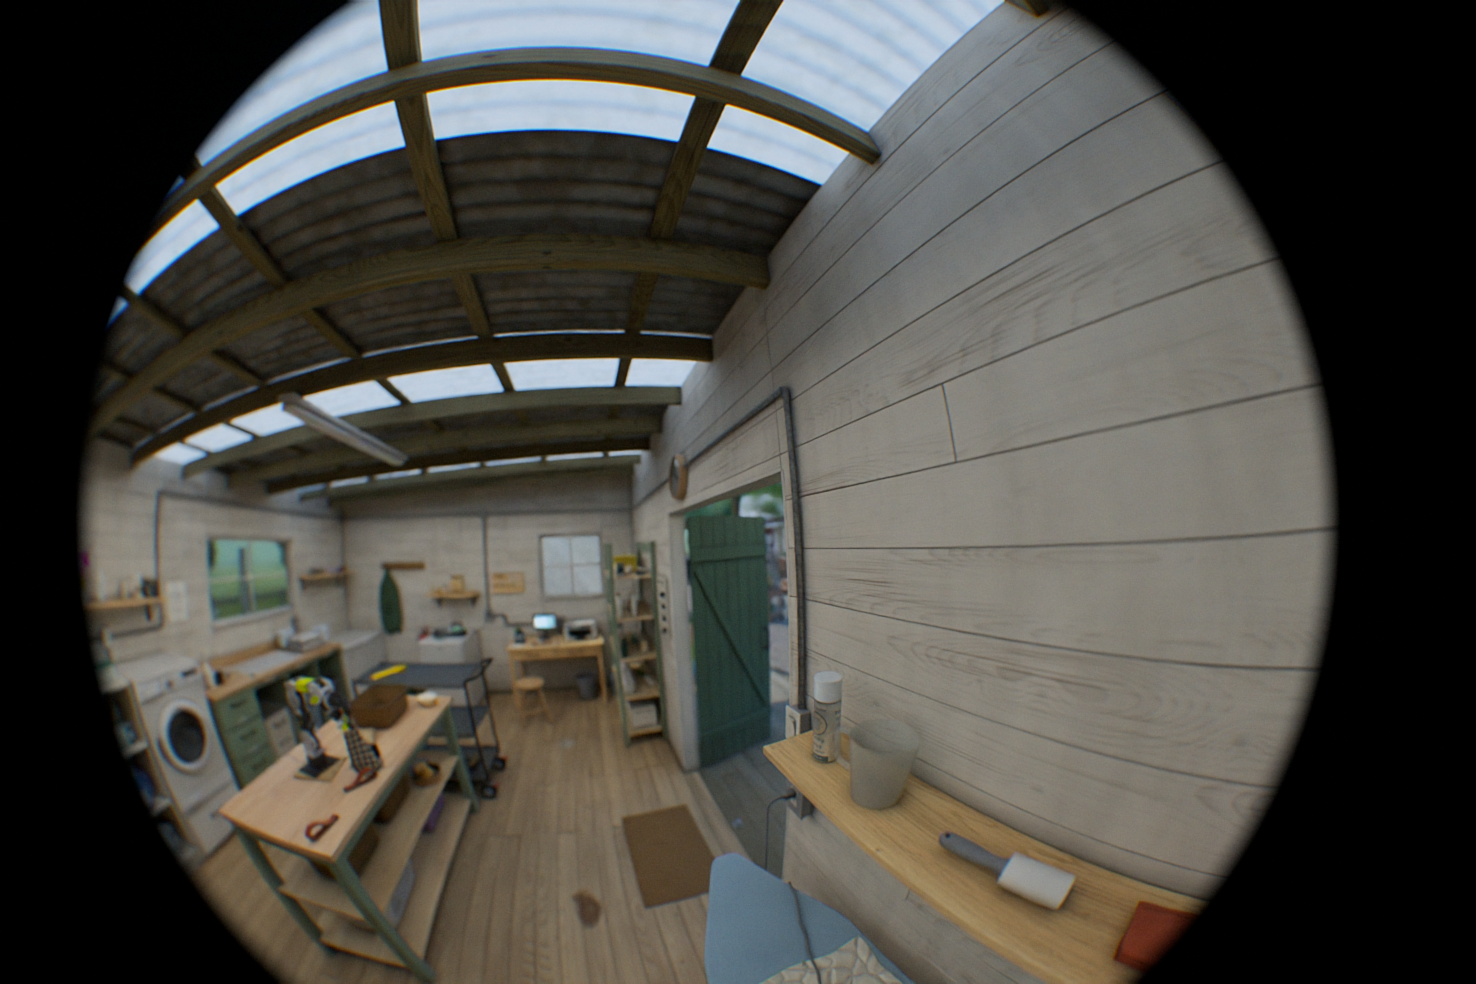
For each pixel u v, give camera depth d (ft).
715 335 4.743
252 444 3.258
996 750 1.193
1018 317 1.080
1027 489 1.184
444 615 11.288
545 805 5.876
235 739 2.073
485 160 1.494
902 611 1.923
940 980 0.745
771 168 2.083
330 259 1.589
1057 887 0.429
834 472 2.533
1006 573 1.290
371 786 2.419
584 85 1.119
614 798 6.414
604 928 2.958
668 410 7.627
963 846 0.908
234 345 1.488
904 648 1.888
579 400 5.879
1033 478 1.151
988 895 0.640
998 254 1.067
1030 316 1.021
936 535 1.697
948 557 1.620
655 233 2.704
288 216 0.846
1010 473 1.262
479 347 3.720
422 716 4.533
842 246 2.117
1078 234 0.650
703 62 1.055
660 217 2.502
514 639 11.736
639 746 8.772
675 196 2.264
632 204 2.366
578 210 2.328
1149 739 0.491
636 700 9.734
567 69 0.789
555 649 11.234
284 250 1.086
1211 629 0.353
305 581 7.267
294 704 2.197
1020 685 1.151
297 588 6.796
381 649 9.733
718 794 6.611
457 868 3.447
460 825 4.250
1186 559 0.493
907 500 1.891
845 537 2.442
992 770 1.182
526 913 2.943
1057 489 1.043
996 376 1.265
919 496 1.804
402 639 10.508
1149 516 0.651
